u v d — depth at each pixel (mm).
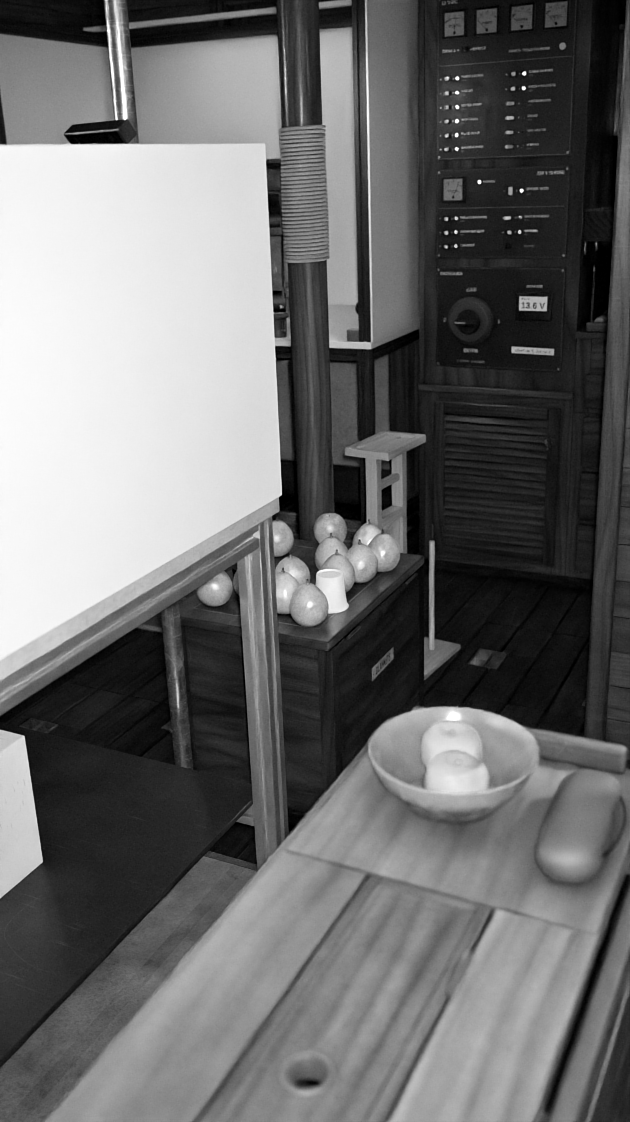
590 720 2569
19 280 1219
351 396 4392
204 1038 828
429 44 3174
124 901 1774
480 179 3233
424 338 3480
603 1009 871
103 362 1373
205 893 2152
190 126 4156
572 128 3074
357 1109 761
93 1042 1795
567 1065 820
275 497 1838
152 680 3066
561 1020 831
